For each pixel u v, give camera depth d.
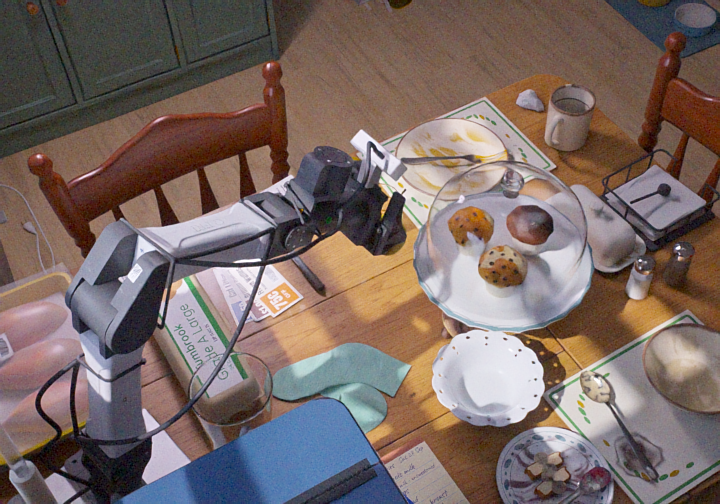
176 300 1.524
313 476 1.077
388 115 2.982
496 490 1.387
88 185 1.674
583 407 1.464
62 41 2.711
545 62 3.123
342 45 3.198
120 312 1.076
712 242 1.671
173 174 1.773
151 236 1.114
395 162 1.313
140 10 2.776
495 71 3.101
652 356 1.468
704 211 1.705
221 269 1.648
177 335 1.481
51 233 2.700
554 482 1.375
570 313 1.580
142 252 1.111
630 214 1.686
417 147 1.812
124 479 1.272
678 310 1.581
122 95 2.950
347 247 1.677
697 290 1.606
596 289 1.610
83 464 1.320
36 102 2.807
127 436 1.244
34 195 2.792
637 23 3.228
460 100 3.019
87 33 2.740
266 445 1.105
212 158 1.797
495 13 3.288
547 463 1.393
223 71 3.086
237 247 1.195
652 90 1.836
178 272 1.131
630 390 1.482
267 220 1.208
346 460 1.087
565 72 3.090
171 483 1.079
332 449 1.095
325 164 1.253
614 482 1.393
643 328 1.560
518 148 1.817
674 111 1.826
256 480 1.076
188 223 1.161
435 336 1.555
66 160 2.879
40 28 2.653
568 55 3.140
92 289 1.105
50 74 2.763
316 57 3.162
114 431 1.222
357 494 1.063
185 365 1.447
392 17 3.286
